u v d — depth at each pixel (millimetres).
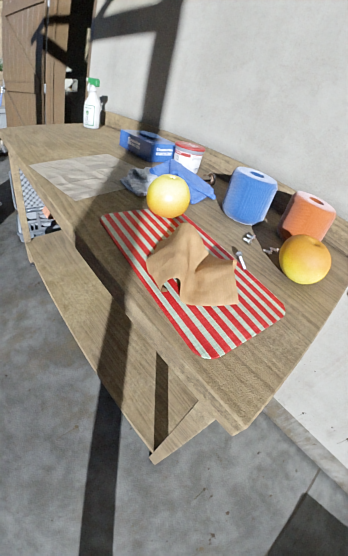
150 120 986
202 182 632
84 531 605
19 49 1629
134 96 999
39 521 587
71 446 817
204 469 860
